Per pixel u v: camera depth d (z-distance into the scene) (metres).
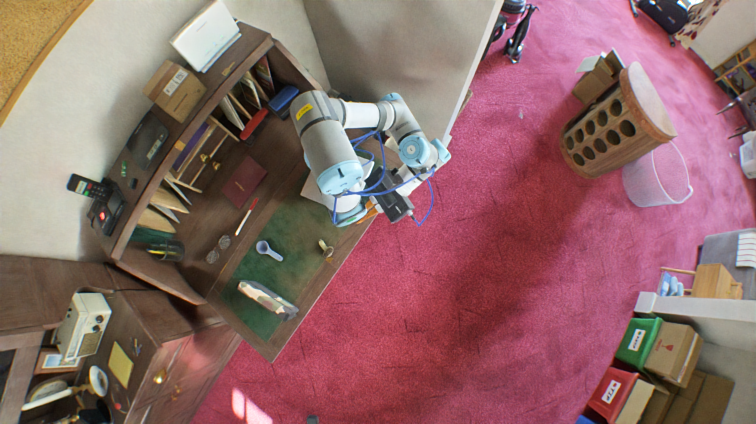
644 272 1.395
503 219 1.536
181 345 0.756
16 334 0.220
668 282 1.323
